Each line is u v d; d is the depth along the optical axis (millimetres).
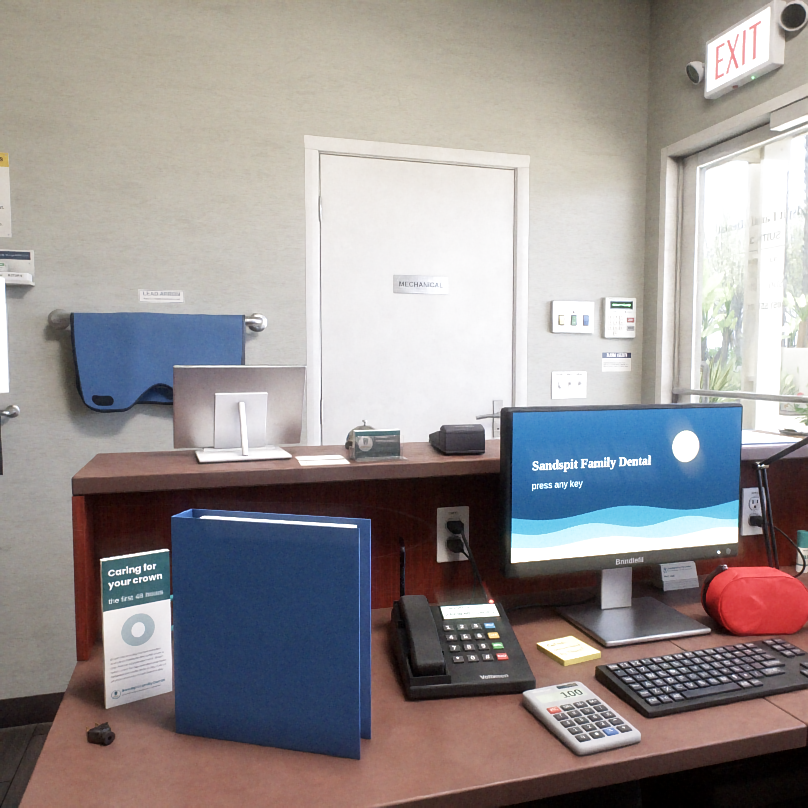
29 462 2324
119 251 2362
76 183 2312
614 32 2839
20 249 2277
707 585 1304
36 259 2292
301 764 861
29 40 2247
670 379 2854
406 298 2676
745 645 1161
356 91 2556
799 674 1079
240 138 2451
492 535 1461
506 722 961
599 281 2890
